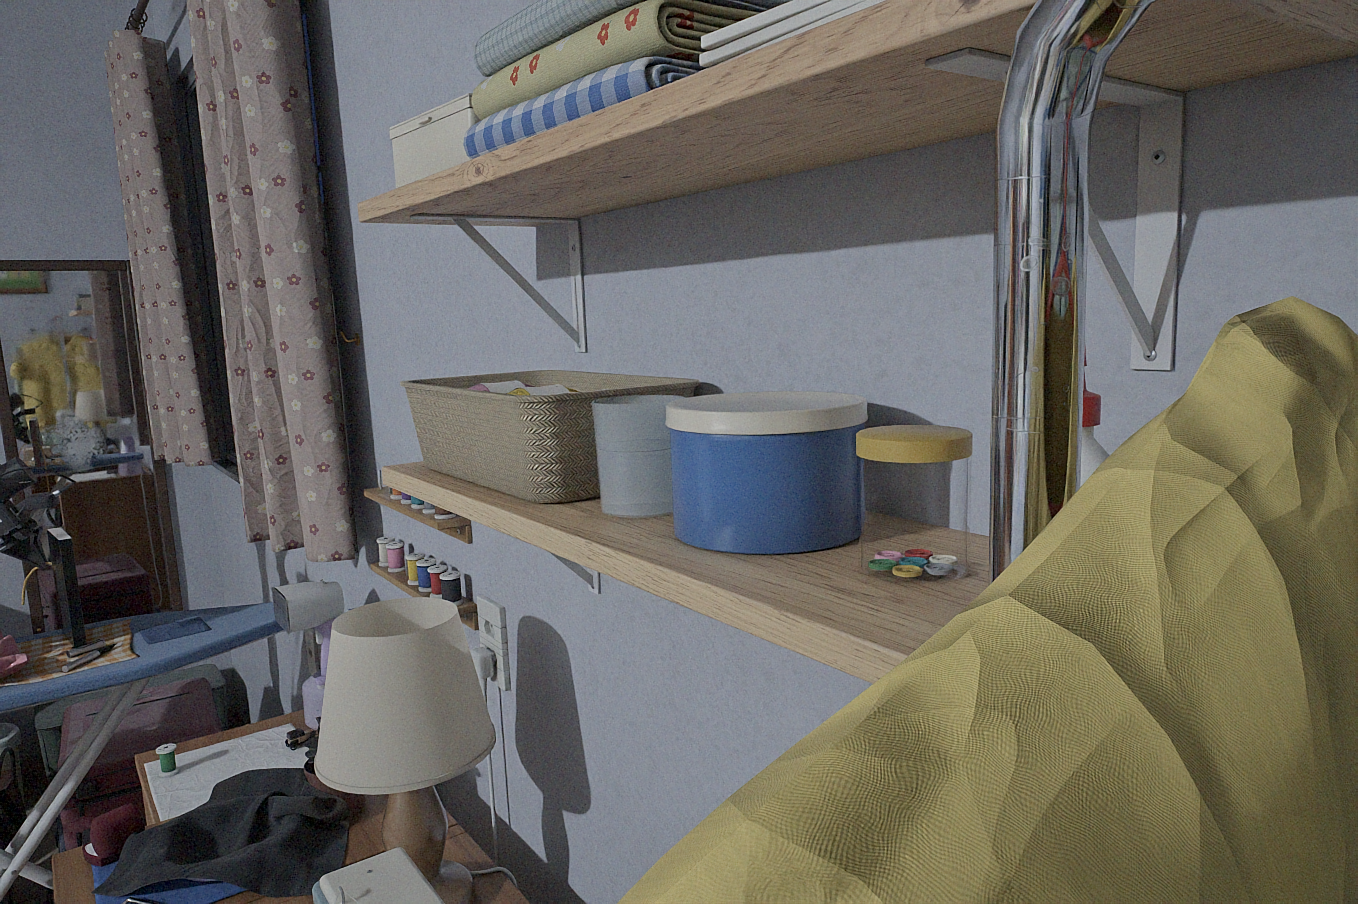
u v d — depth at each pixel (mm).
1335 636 118
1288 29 357
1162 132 472
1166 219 476
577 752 1124
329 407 1574
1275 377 136
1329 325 142
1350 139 411
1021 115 242
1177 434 127
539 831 1249
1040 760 96
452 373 1300
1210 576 114
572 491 738
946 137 565
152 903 1106
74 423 2989
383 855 810
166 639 1766
